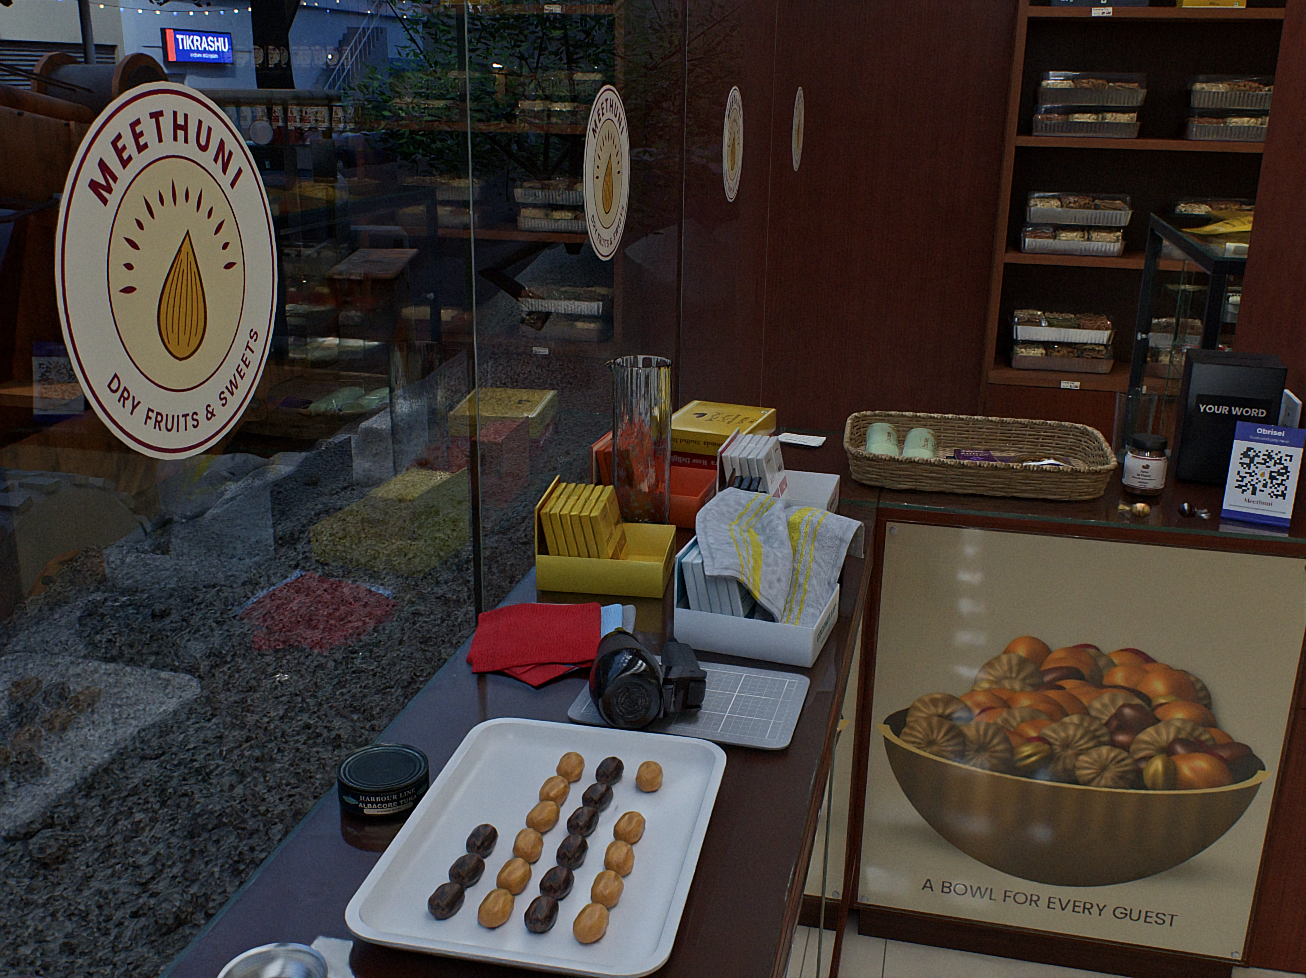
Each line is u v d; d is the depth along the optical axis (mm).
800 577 1561
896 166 5085
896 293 5236
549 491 1713
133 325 930
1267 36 4634
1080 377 4809
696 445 2154
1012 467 2050
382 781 1155
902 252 5181
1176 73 4740
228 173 1034
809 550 1578
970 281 5153
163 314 965
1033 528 2004
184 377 998
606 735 1263
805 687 1409
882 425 2271
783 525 1583
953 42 4898
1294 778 2130
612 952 973
